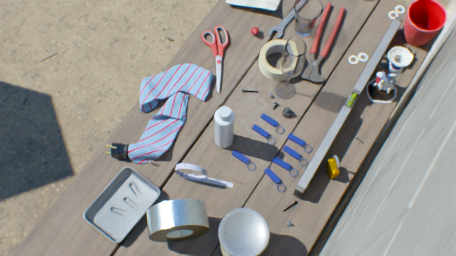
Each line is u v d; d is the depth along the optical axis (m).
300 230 1.393
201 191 1.429
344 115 1.467
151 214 1.286
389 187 0.633
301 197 1.420
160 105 1.525
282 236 1.386
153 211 1.282
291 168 1.458
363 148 1.485
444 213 0.280
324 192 1.434
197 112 1.518
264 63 1.540
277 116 1.518
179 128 1.491
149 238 1.308
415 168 0.499
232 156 1.469
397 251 0.345
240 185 1.437
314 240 1.383
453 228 0.245
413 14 1.606
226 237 1.257
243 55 1.593
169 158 1.463
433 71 1.248
